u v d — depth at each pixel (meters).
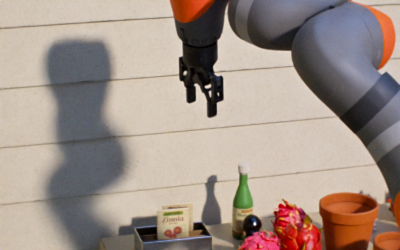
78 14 2.630
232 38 2.776
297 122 2.908
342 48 1.844
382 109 1.830
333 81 1.841
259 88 2.841
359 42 1.862
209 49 2.238
